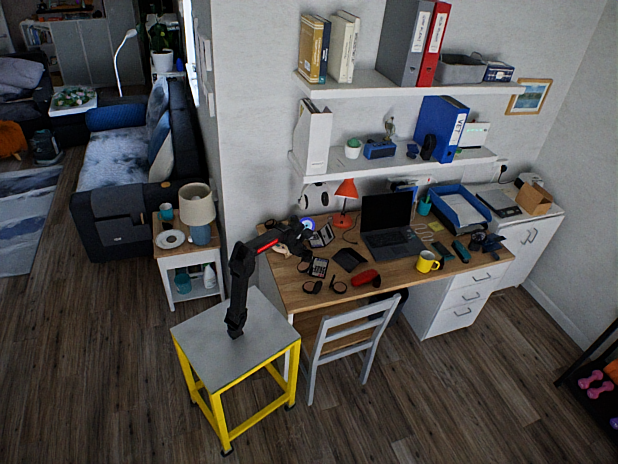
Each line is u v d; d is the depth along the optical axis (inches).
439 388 88.11
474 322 104.73
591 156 90.25
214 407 56.88
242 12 57.34
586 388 83.77
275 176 79.75
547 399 87.15
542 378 91.74
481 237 82.24
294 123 73.28
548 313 109.28
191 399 78.18
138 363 86.30
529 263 107.56
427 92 66.30
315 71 59.76
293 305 68.31
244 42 60.43
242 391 83.69
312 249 80.50
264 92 67.18
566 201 99.20
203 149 122.01
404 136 84.66
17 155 148.86
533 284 113.68
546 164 103.43
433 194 93.22
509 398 86.98
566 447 77.89
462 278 82.77
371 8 63.66
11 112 149.97
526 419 82.92
